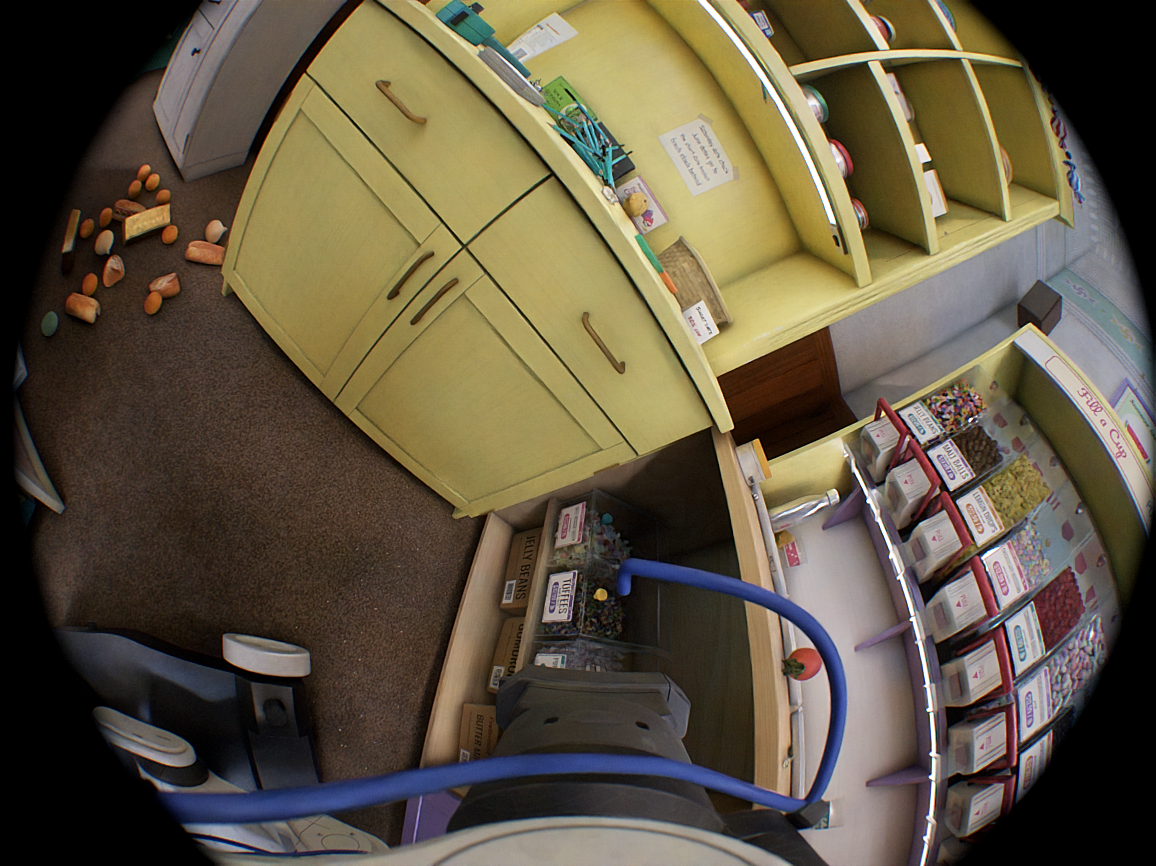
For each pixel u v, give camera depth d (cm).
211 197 41.8
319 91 22.9
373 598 68.8
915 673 34.6
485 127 32.6
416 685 64.9
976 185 28.3
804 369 108.3
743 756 51.2
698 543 107.0
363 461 83.1
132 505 20.4
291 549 55.5
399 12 15.2
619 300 49.7
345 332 57.7
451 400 67.6
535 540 101.0
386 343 58.3
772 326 65.5
